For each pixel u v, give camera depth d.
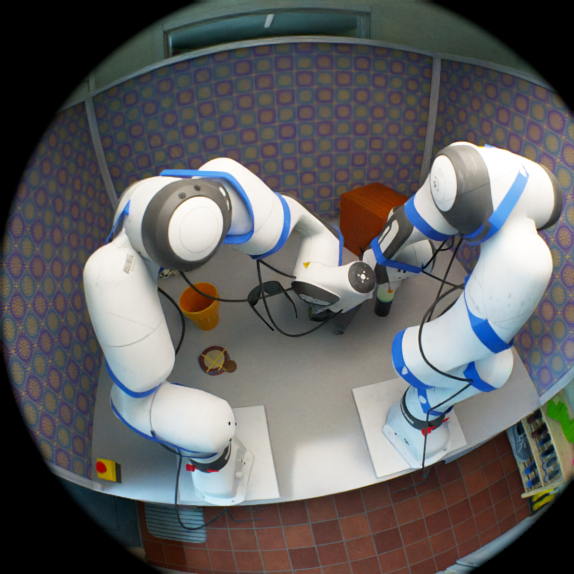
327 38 0.768
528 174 0.251
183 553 0.973
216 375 0.871
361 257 0.846
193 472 0.564
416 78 0.950
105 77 0.721
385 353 0.921
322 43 0.799
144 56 0.732
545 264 0.250
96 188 0.912
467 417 0.742
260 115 1.006
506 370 0.436
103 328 0.280
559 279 0.639
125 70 0.745
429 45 0.910
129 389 0.330
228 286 1.139
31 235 0.502
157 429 0.380
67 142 0.622
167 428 0.377
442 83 0.926
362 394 0.808
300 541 1.120
